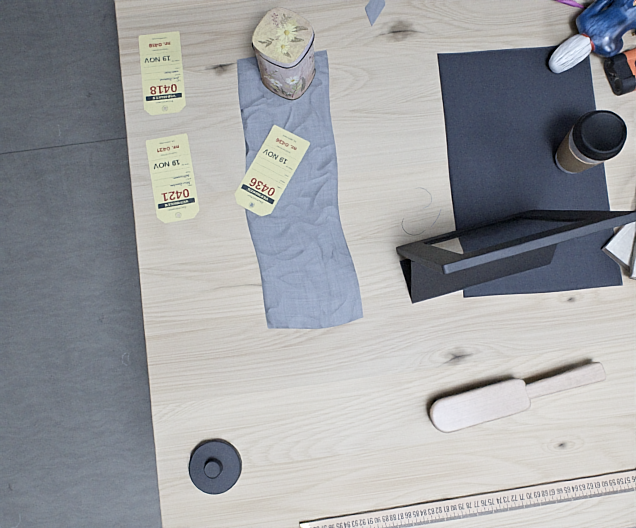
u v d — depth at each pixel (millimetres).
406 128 866
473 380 814
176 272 836
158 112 869
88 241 1759
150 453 1673
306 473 797
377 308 829
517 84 874
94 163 1793
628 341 822
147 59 881
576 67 877
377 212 848
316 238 841
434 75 877
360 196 851
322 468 798
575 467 798
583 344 821
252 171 853
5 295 1737
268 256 837
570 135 779
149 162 858
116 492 1658
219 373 816
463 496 792
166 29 888
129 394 1696
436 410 773
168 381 815
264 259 837
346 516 783
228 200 851
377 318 827
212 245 842
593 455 800
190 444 803
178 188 853
